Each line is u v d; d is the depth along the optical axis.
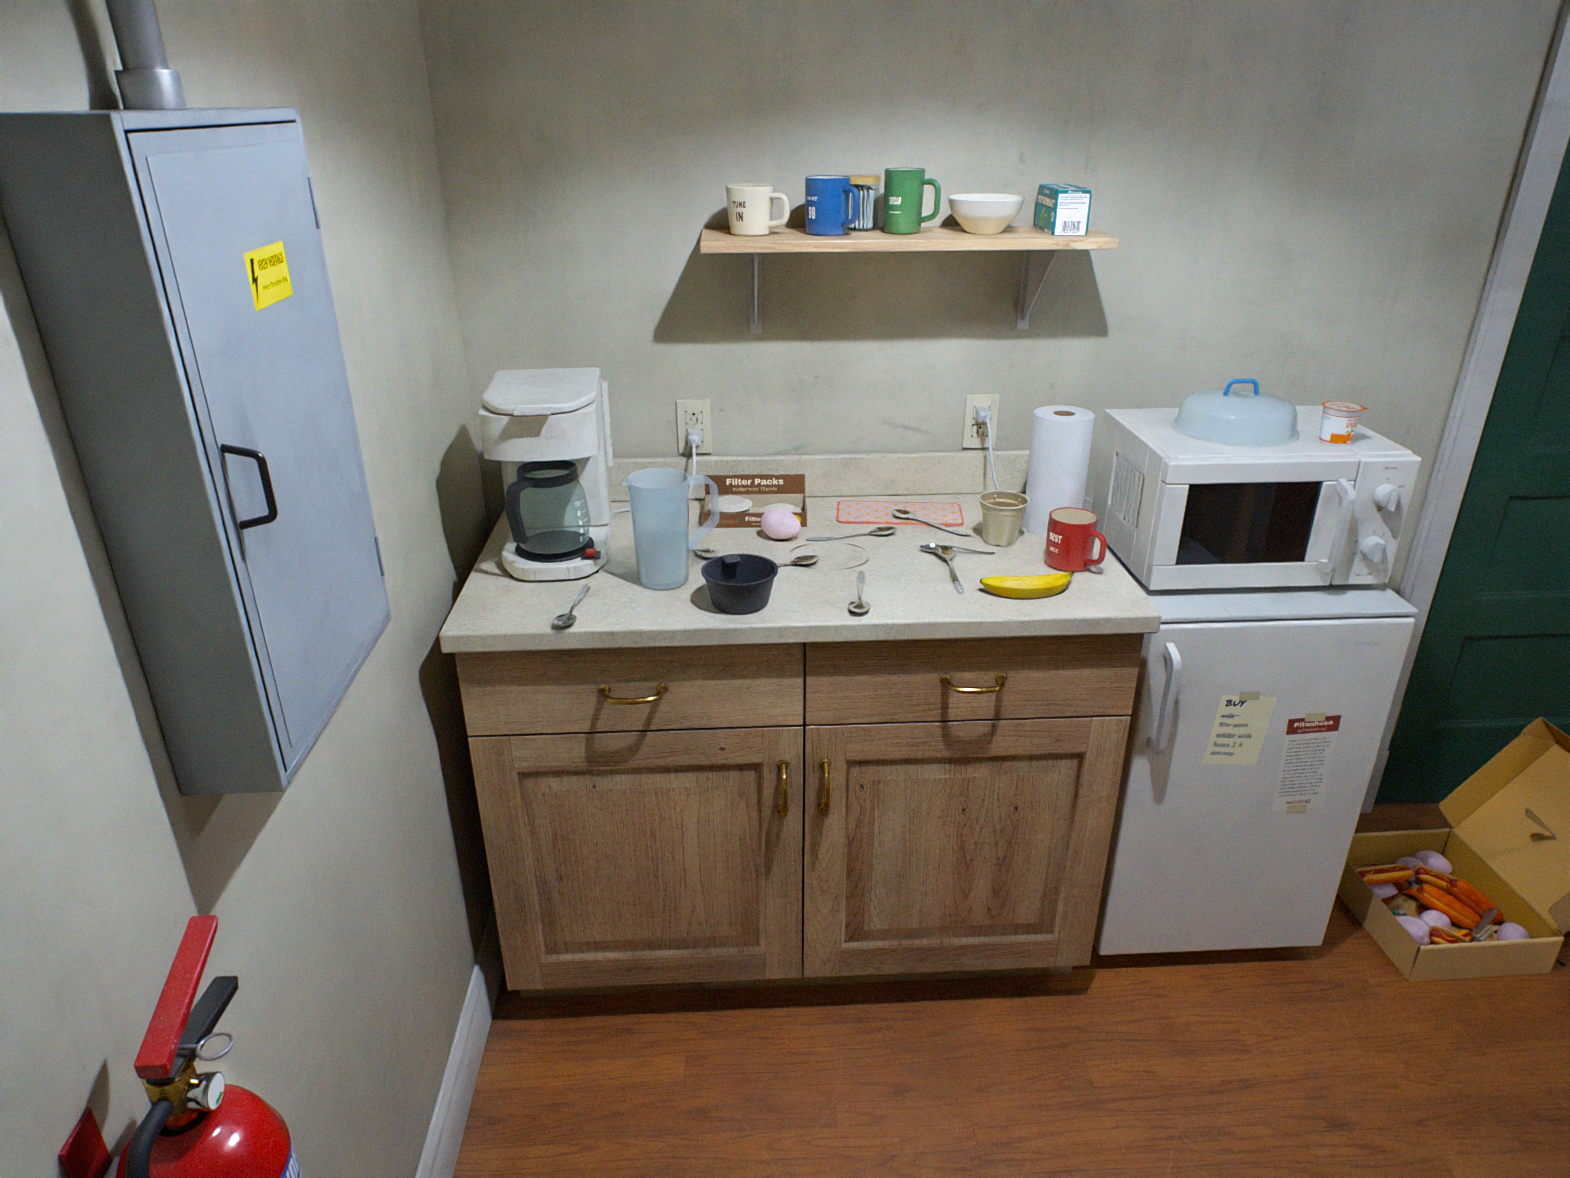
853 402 2.156
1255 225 2.047
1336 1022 2.072
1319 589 1.928
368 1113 1.435
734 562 1.748
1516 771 2.397
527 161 1.926
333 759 1.343
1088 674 1.779
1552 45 1.934
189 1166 0.780
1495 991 2.142
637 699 1.703
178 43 1.003
